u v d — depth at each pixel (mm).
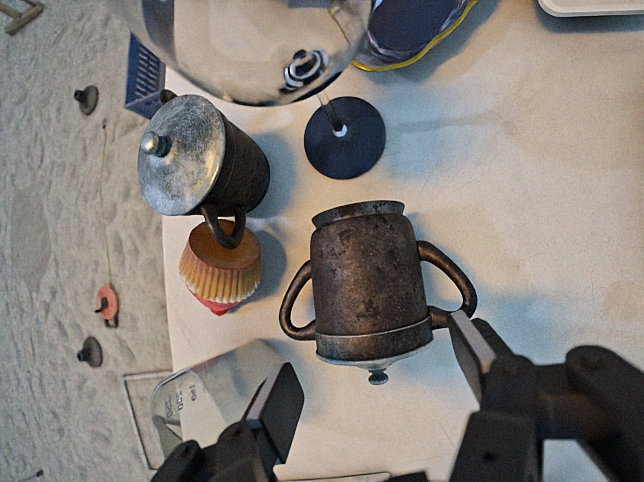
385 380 170
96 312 1234
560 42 179
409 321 148
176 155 156
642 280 163
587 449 54
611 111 169
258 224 245
